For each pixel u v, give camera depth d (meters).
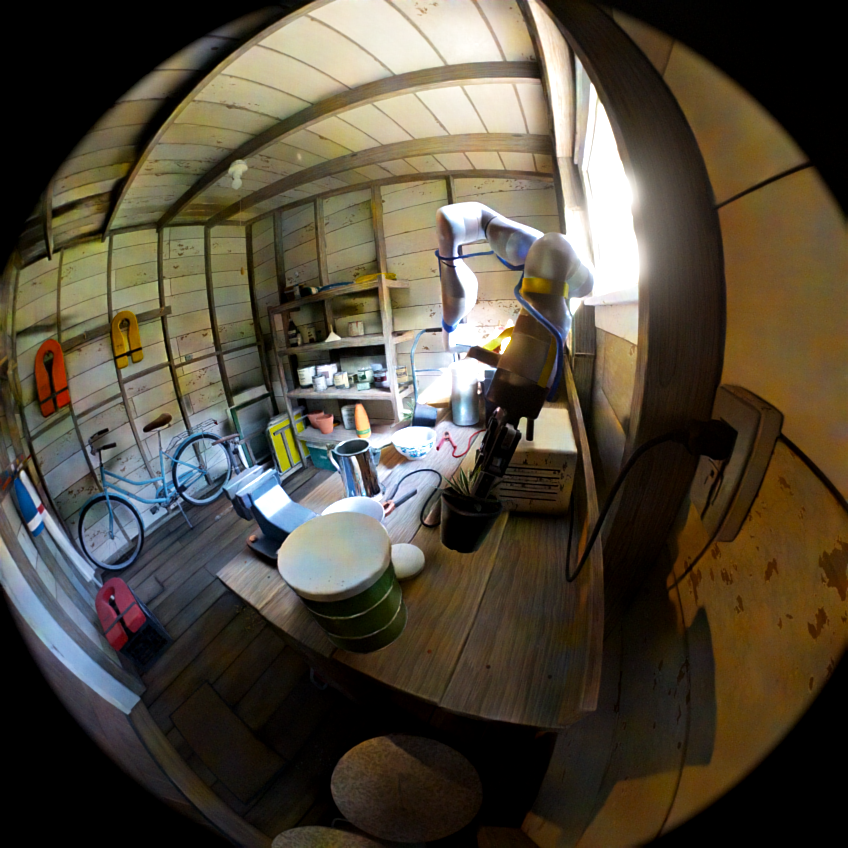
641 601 0.312
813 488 0.058
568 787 0.166
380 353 2.324
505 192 1.457
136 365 1.511
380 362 2.358
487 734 0.372
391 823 0.170
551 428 0.540
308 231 2.059
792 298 0.066
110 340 1.202
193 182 0.883
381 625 0.291
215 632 0.974
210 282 1.995
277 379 2.928
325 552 0.284
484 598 0.377
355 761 0.343
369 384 2.053
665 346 0.212
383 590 0.284
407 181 1.599
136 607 0.665
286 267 2.297
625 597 0.343
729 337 0.166
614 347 0.701
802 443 0.075
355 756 0.358
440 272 0.675
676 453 0.245
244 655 0.896
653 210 0.160
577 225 0.842
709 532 0.159
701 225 0.141
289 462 2.535
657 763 0.069
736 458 0.136
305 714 0.688
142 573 1.195
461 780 0.299
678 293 0.186
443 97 0.602
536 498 0.507
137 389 1.556
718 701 0.065
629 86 0.078
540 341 0.323
